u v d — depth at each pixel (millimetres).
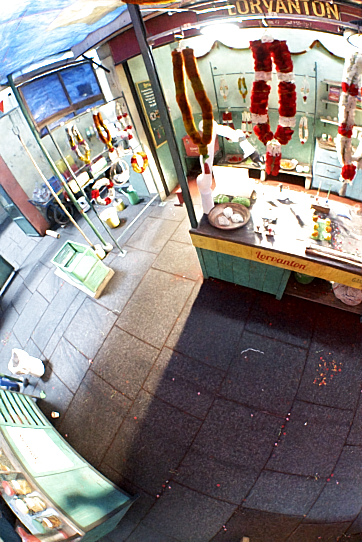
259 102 562
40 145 1302
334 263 1096
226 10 595
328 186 2453
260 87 507
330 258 1109
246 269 1627
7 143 1982
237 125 2745
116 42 1021
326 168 2249
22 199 2756
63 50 830
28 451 635
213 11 628
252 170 3268
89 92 1502
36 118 1140
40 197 2758
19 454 534
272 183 2923
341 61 1076
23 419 953
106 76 1468
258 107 582
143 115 2066
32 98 969
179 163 1059
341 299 1479
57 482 532
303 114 2087
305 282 1636
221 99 2436
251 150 1243
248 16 278
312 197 1464
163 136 2586
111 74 1439
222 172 1492
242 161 2999
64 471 692
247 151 1269
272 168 798
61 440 1078
